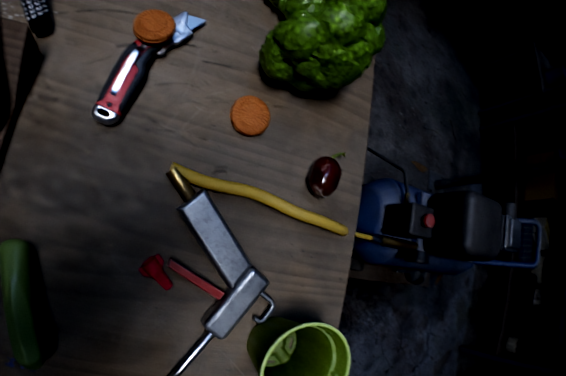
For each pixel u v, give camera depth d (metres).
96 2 0.309
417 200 0.849
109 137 0.300
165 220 0.312
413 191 0.890
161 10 0.338
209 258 0.308
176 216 0.317
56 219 0.270
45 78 0.280
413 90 1.639
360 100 0.430
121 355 0.273
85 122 0.292
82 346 0.259
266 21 0.390
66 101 0.287
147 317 0.290
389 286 1.397
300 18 0.278
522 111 1.864
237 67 0.365
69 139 0.284
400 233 0.752
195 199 0.303
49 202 0.269
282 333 0.265
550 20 2.779
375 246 0.846
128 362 0.274
